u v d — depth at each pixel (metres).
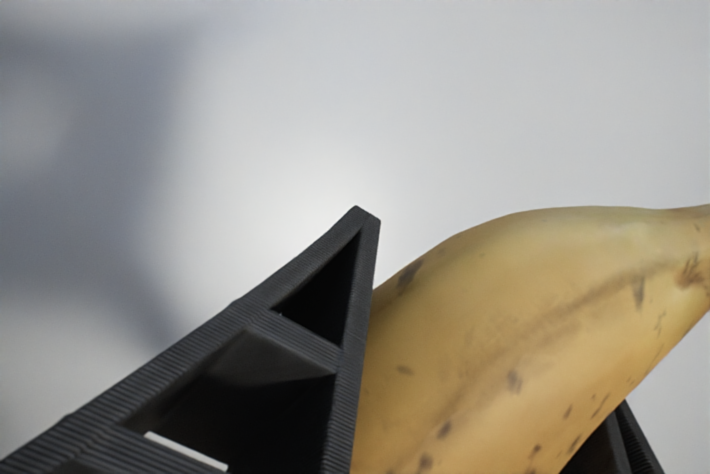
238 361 0.055
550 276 0.067
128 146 0.284
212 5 0.290
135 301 0.291
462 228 0.342
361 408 0.065
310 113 0.309
